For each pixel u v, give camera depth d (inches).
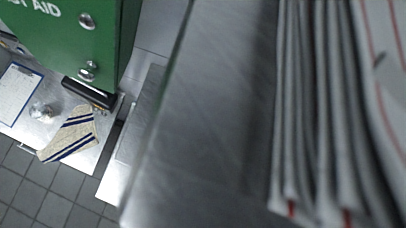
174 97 3.54
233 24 4.16
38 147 28.62
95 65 10.82
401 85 2.27
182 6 9.82
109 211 58.22
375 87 2.20
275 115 3.40
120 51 9.69
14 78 32.55
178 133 3.30
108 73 11.47
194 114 3.42
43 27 8.92
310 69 3.16
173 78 3.68
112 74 11.35
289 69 3.49
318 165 2.32
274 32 4.09
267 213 2.83
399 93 2.23
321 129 2.48
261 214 2.83
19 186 60.72
